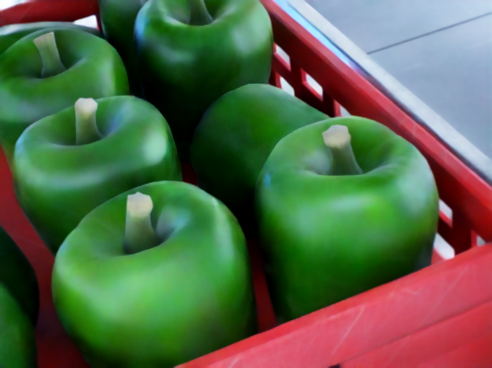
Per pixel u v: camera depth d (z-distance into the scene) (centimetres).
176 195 43.6
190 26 58.4
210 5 61.3
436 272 41.0
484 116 108.3
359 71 71.7
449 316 41.9
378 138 45.5
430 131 63.5
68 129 51.6
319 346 40.0
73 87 55.3
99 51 57.4
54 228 49.2
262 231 43.8
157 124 49.9
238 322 42.0
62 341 51.3
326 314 40.0
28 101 55.4
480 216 45.1
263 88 55.0
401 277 41.2
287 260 43.1
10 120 56.1
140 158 48.1
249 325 43.0
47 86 55.5
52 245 50.3
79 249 41.9
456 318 42.1
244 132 52.6
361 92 54.1
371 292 40.7
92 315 40.4
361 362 41.3
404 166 43.2
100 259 41.1
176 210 43.0
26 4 72.0
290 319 45.1
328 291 43.0
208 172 53.6
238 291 41.5
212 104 54.9
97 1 73.5
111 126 51.0
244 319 42.4
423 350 42.2
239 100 54.0
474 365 43.6
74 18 73.4
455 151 61.1
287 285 44.0
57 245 50.0
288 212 42.4
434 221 43.7
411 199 42.4
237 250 41.6
